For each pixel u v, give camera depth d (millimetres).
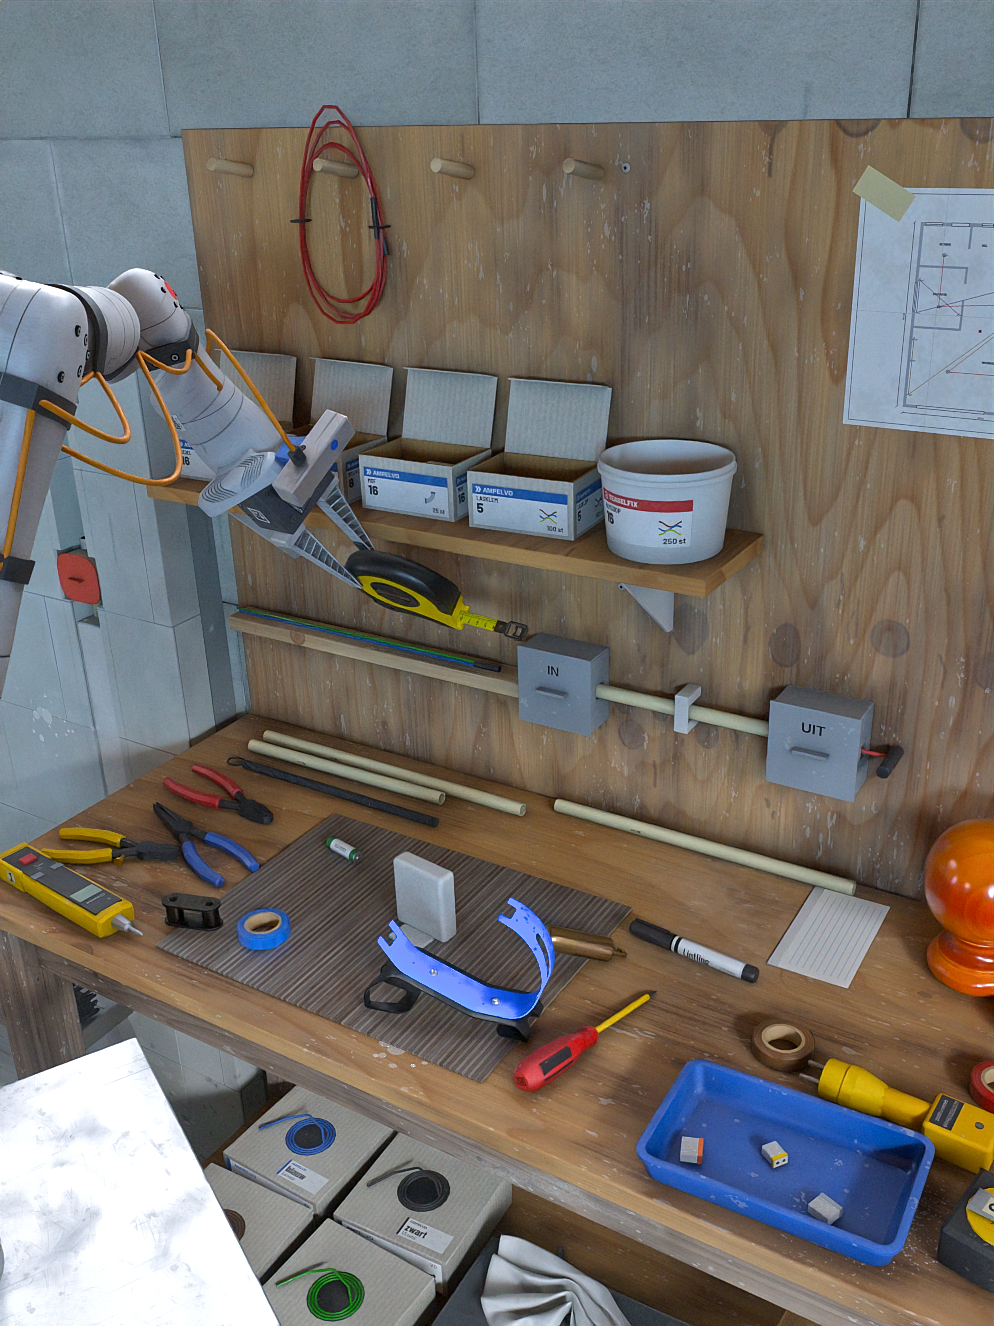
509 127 1280
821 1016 1188
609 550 1262
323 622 1670
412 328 1429
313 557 1313
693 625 1377
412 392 1439
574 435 1344
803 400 1223
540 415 1359
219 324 1577
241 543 1697
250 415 1204
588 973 1255
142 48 1508
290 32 1394
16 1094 1137
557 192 1278
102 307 991
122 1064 1168
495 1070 1136
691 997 1218
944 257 1110
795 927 1311
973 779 1272
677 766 1456
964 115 1078
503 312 1360
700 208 1208
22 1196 1031
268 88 1435
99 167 1611
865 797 1343
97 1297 942
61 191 1661
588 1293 1545
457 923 1332
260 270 1513
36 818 2055
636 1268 1675
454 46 1298
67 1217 1011
